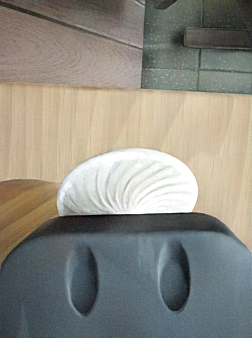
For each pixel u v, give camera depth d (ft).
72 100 1.620
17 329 0.342
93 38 3.265
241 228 1.559
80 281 0.347
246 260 0.338
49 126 1.646
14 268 0.340
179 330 0.341
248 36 4.109
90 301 0.348
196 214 0.410
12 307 0.342
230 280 0.339
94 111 1.610
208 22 4.321
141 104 1.577
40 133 1.654
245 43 4.120
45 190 1.313
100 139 1.616
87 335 0.342
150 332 0.342
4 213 1.192
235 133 1.530
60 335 0.342
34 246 0.339
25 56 2.416
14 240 1.142
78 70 3.068
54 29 2.698
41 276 0.340
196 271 0.339
